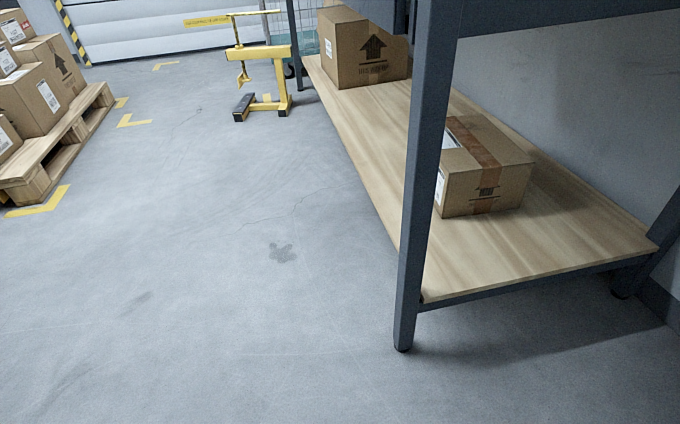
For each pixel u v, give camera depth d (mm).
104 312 1043
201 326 980
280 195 1436
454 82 1668
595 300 952
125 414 812
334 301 1012
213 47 3308
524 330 900
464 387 802
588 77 971
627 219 891
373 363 862
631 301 941
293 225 1285
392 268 1092
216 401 819
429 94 457
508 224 909
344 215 1308
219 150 1777
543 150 1187
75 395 855
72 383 879
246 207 1391
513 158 877
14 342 985
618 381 788
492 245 856
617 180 943
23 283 1159
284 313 993
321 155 1663
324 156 1653
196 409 809
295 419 777
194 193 1494
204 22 3166
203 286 1092
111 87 2697
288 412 789
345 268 1106
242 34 3287
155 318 1013
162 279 1127
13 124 1653
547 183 1030
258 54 1908
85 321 1022
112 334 981
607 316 913
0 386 887
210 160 1704
